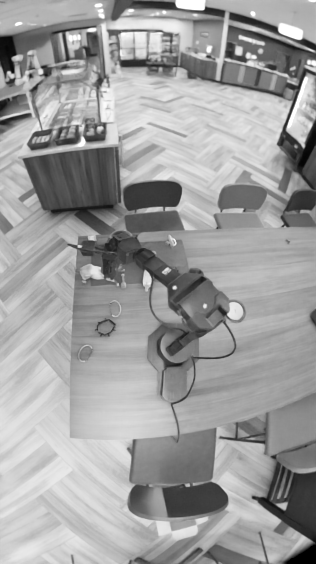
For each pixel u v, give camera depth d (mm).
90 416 624
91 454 1133
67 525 755
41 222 2418
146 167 2897
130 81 6155
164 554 545
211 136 3456
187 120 3888
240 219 1428
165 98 4819
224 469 955
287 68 6501
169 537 653
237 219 1429
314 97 2018
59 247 2195
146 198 1420
